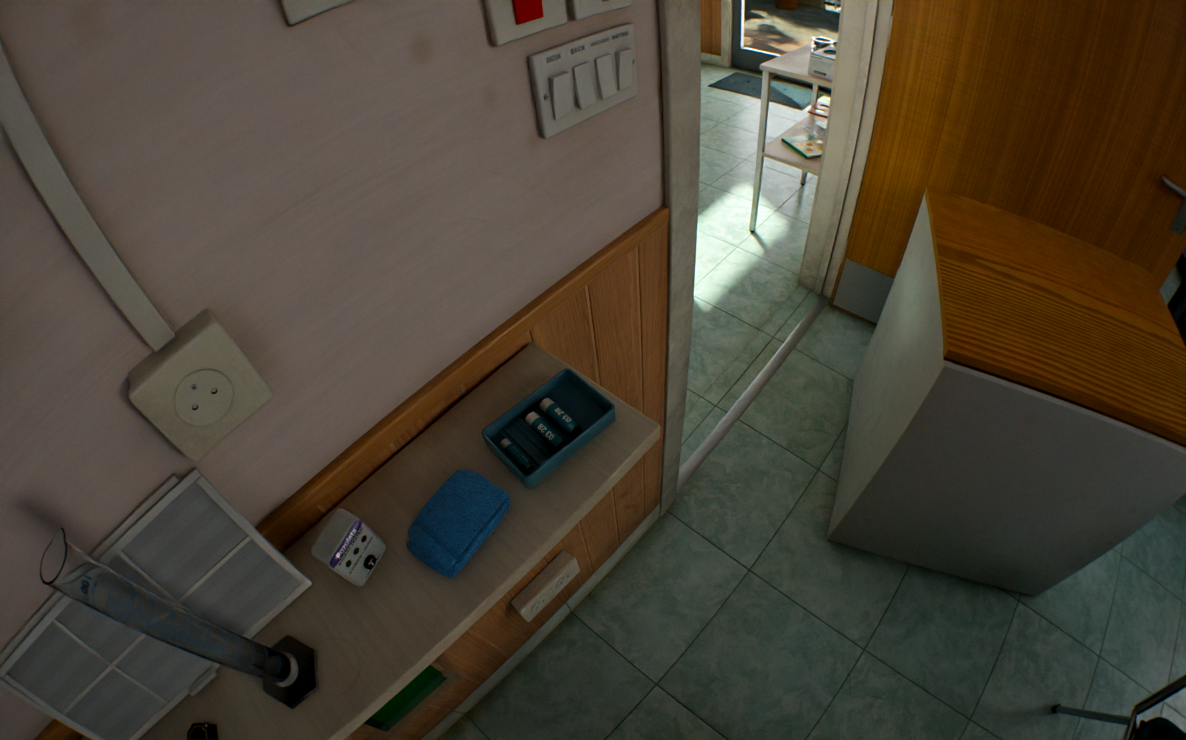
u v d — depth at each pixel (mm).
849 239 1637
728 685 1099
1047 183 999
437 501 448
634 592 1298
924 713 933
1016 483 809
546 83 424
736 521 1390
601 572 1290
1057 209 1016
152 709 319
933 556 1130
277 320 357
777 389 1668
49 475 241
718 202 2438
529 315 569
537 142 466
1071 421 641
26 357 206
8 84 127
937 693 956
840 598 1191
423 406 512
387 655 376
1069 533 808
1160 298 717
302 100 288
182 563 337
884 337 1288
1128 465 608
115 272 232
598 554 1191
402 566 430
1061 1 657
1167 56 503
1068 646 902
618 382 818
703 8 3621
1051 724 781
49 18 133
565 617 1271
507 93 410
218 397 311
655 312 797
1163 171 682
